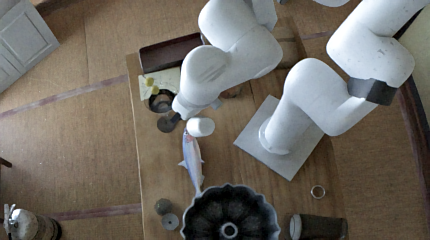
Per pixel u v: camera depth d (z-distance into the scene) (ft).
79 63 6.150
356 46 1.140
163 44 2.919
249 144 2.429
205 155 2.661
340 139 3.565
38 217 5.151
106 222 5.464
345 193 3.488
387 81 1.068
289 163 2.234
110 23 5.863
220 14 1.085
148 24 5.406
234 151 2.522
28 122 6.664
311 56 3.820
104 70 5.818
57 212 6.012
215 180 2.594
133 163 5.317
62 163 6.084
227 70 1.141
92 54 6.009
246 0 1.155
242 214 2.421
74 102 6.102
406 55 0.974
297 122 1.778
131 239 5.191
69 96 6.179
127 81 5.532
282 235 2.242
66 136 6.109
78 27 6.278
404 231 2.991
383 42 1.032
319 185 2.100
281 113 1.857
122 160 5.432
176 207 2.760
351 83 1.276
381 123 3.238
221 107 2.611
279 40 2.239
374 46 1.066
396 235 3.050
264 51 1.039
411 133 2.985
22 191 6.517
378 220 3.206
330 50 1.300
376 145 3.273
